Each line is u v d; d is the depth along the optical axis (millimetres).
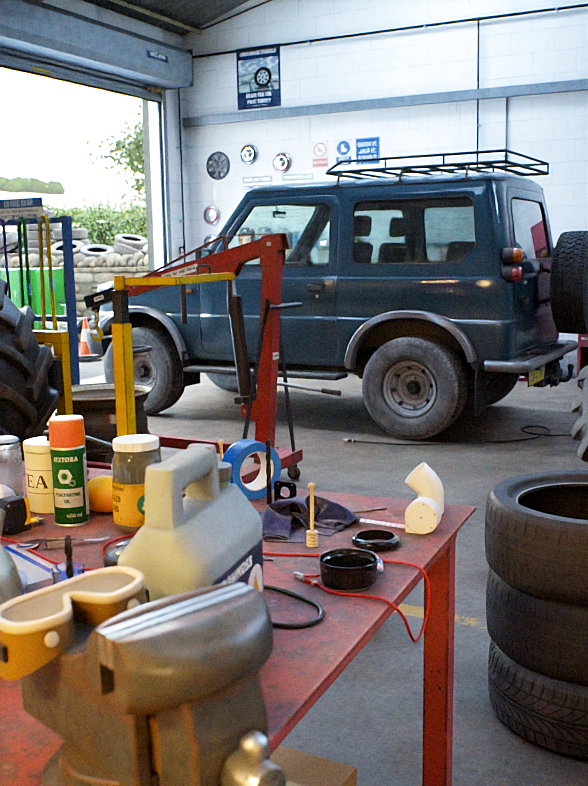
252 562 1104
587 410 5207
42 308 6096
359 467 5745
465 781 2323
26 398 4393
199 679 694
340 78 10161
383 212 10169
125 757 761
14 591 1111
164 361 7492
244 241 10885
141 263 13741
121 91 9859
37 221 6106
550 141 9222
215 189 11124
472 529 4430
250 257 4958
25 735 932
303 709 1072
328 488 5250
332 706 2727
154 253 10938
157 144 10683
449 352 6392
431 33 9612
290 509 1678
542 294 6787
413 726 2602
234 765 706
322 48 10205
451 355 6379
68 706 827
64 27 8480
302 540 1548
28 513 1634
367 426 7078
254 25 10548
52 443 1636
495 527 2531
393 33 9802
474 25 9393
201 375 10213
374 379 6572
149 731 764
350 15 9994
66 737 838
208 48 10873
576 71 9002
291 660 1097
